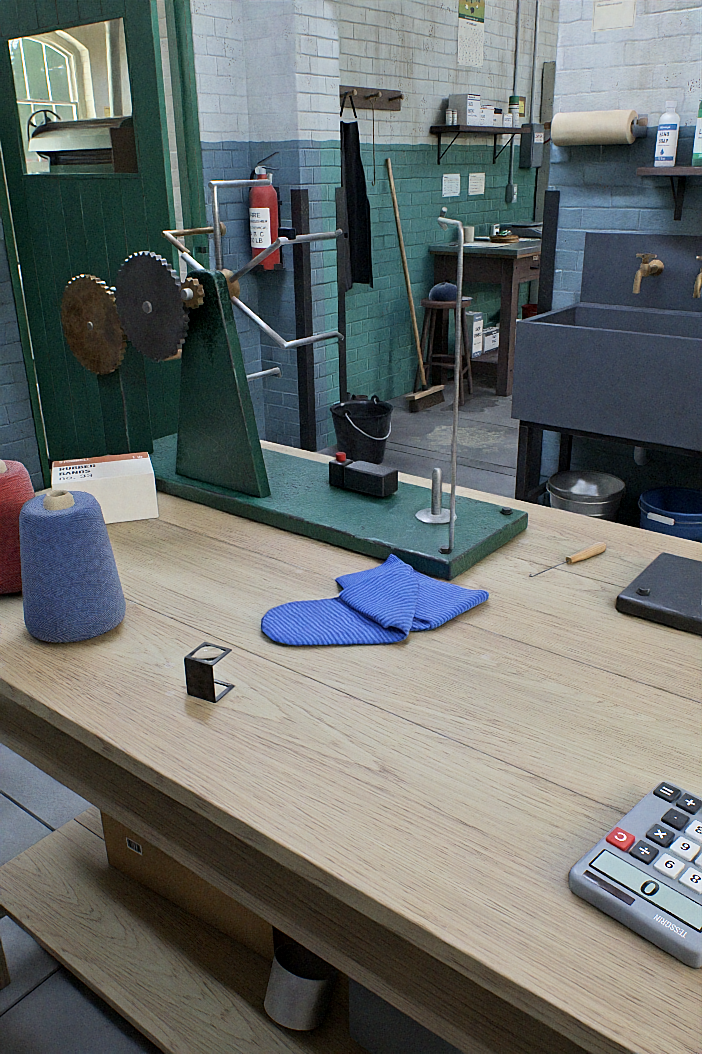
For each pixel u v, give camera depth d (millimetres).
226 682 906
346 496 1335
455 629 1006
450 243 5361
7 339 3207
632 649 959
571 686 893
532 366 2837
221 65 3708
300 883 775
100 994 1296
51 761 1020
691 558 1175
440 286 5011
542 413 2868
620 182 2982
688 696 873
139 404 1498
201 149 3728
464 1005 685
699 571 1087
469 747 805
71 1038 1431
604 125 2826
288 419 4326
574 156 3051
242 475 1340
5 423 3277
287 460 1502
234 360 1279
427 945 617
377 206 4779
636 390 2646
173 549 1229
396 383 5316
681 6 2701
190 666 871
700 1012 548
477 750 800
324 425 4358
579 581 1116
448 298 4982
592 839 690
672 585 1052
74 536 941
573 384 2767
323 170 3929
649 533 1256
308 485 1383
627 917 605
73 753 977
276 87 3744
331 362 4285
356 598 1036
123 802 939
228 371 1287
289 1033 1222
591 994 561
